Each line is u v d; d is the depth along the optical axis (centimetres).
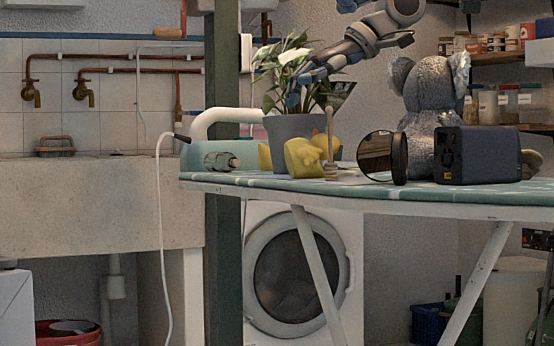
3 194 284.3
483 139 120.7
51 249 291.9
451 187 117.2
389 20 145.0
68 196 293.6
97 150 358.1
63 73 351.0
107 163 298.8
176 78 367.7
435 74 134.3
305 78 140.2
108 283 338.7
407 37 139.6
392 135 127.3
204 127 187.3
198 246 314.1
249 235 327.2
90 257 359.5
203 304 319.8
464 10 118.1
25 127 345.3
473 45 384.3
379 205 114.9
